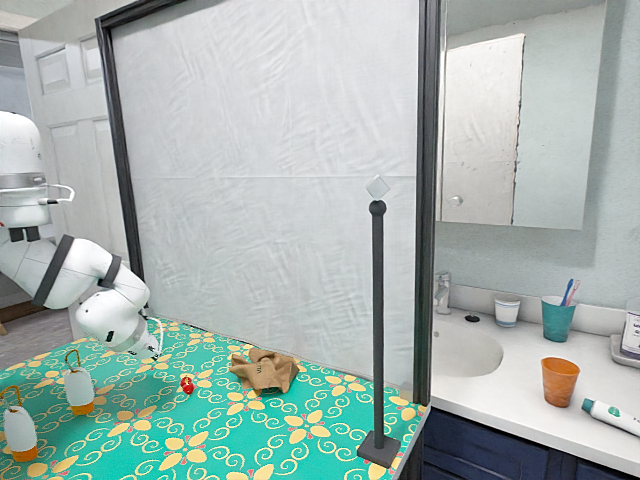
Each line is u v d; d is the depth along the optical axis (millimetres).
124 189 1193
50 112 1699
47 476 634
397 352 820
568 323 1083
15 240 565
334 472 620
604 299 1127
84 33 1440
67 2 1882
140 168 1178
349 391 832
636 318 974
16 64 3692
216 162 1001
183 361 986
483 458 865
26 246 594
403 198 746
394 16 689
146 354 720
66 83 1590
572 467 772
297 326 958
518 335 1156
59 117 1664
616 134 1041
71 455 679
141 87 1104
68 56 1531
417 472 787
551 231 1173
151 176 1158
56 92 1644
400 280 783
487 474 860
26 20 1740
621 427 747
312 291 907
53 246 633
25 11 1747
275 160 898
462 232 1329
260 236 963
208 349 1044
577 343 1095
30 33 1662
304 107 823
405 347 806
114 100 1146
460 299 1358
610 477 717
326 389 843
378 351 612
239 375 869
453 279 1379
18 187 526
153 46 1046
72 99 1577
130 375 930
